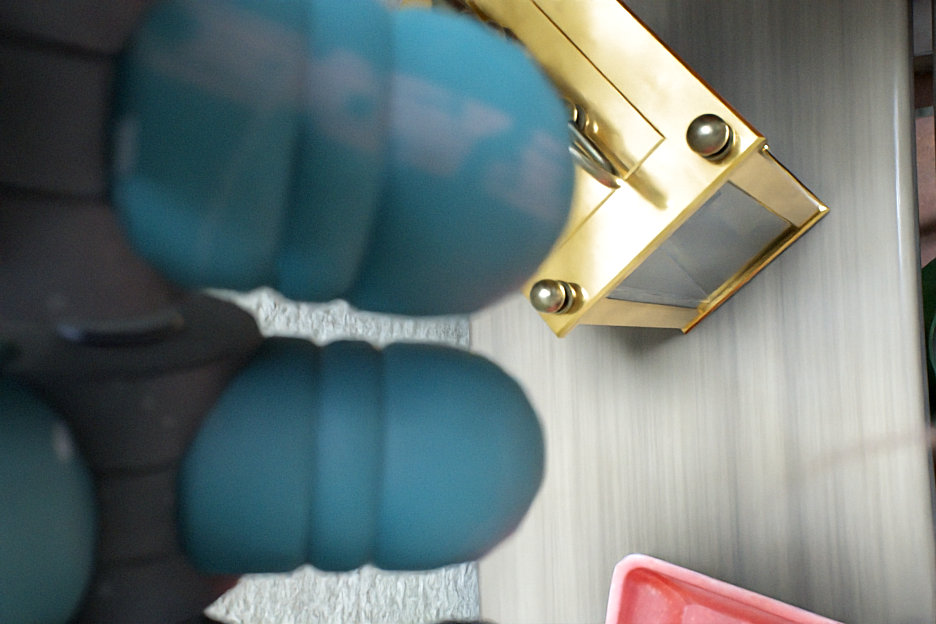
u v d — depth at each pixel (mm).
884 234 215
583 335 263
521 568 275
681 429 244
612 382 257
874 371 216
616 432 256
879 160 216
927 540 210
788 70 229
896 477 213
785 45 229
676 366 245
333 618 236
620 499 255
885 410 214
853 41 220
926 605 209
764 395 231
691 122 140
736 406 235
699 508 241
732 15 238
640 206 153
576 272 160
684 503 244
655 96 152
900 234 213
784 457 228
